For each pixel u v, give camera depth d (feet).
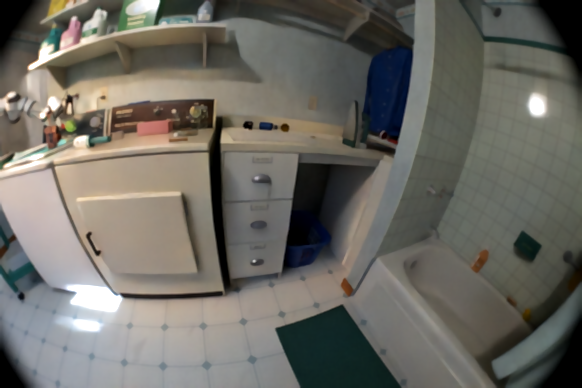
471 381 0.742
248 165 2.412
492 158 2.186
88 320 1.718
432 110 1.838
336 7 2.737
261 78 3.632
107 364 1.261
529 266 1.276
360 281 3.303
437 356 1.403
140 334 2.027
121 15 1.363
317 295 3.549
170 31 1.985
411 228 2.999
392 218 2.555
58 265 1.579
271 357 2.275
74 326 1.431
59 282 1.679
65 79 1.715
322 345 2.502
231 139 2.418
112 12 1.513
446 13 1.116
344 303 3.377
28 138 2.047
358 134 3.030
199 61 3.010
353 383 1.830
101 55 1.952
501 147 1.944
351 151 2.830
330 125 4.664
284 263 4.282
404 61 2.943
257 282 3.711
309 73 3.874
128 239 1.883
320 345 2.502
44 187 1.120
